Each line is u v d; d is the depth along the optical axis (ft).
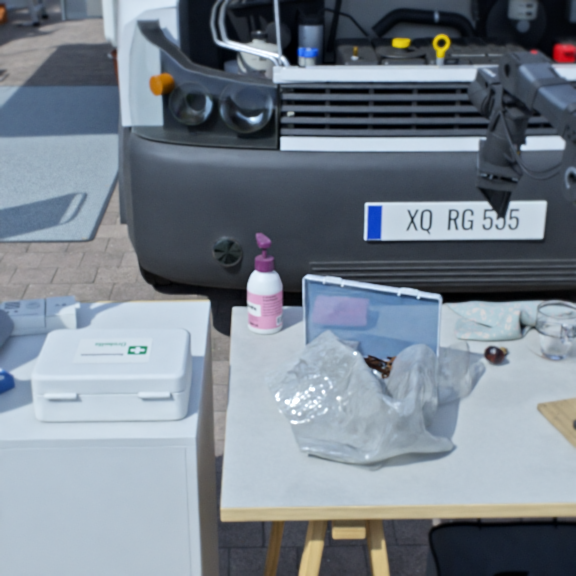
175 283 12.722
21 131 19.726
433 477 4.605
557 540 6.860
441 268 10.000
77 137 19.334
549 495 4.479
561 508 4.444
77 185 16.704
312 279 5.401
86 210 15.599
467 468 4.670
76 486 4.884
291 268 10.088
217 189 9.834
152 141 10.031
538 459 4.736
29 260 13.803
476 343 5.812
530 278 10.083
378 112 9.632
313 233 9.899
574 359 5.635
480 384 5.380
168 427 4.867
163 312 6.034
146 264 10.574
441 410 5.139
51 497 4.905
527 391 5.313
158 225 10.180
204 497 5.434
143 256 10.515
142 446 4.806
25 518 4.949
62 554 5.037
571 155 4.937
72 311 5.780
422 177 9.679
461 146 9.664
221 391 10.566
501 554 6.892
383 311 5.326
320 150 9.734
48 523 4.963
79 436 4.795
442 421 5.043
